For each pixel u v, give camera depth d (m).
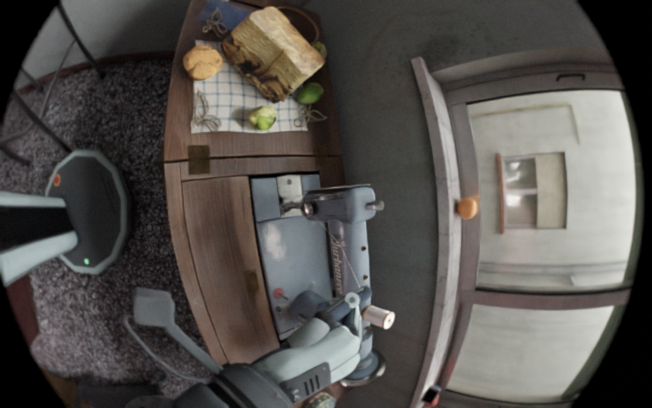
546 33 0.117
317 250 0.519
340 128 0.660
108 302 0.598
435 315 0.425
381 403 0.605
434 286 0.459
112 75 0.601
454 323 0.512
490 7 0.202
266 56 0.334
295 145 0.497
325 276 0.532
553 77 0.186
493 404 0.289
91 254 0.455
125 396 0.358
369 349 0.341
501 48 0.235
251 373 0.097
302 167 0.507
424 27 0.364
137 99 0.745
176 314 0.859
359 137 0.606
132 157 0.762
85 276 0.524
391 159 0.532
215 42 0.357
